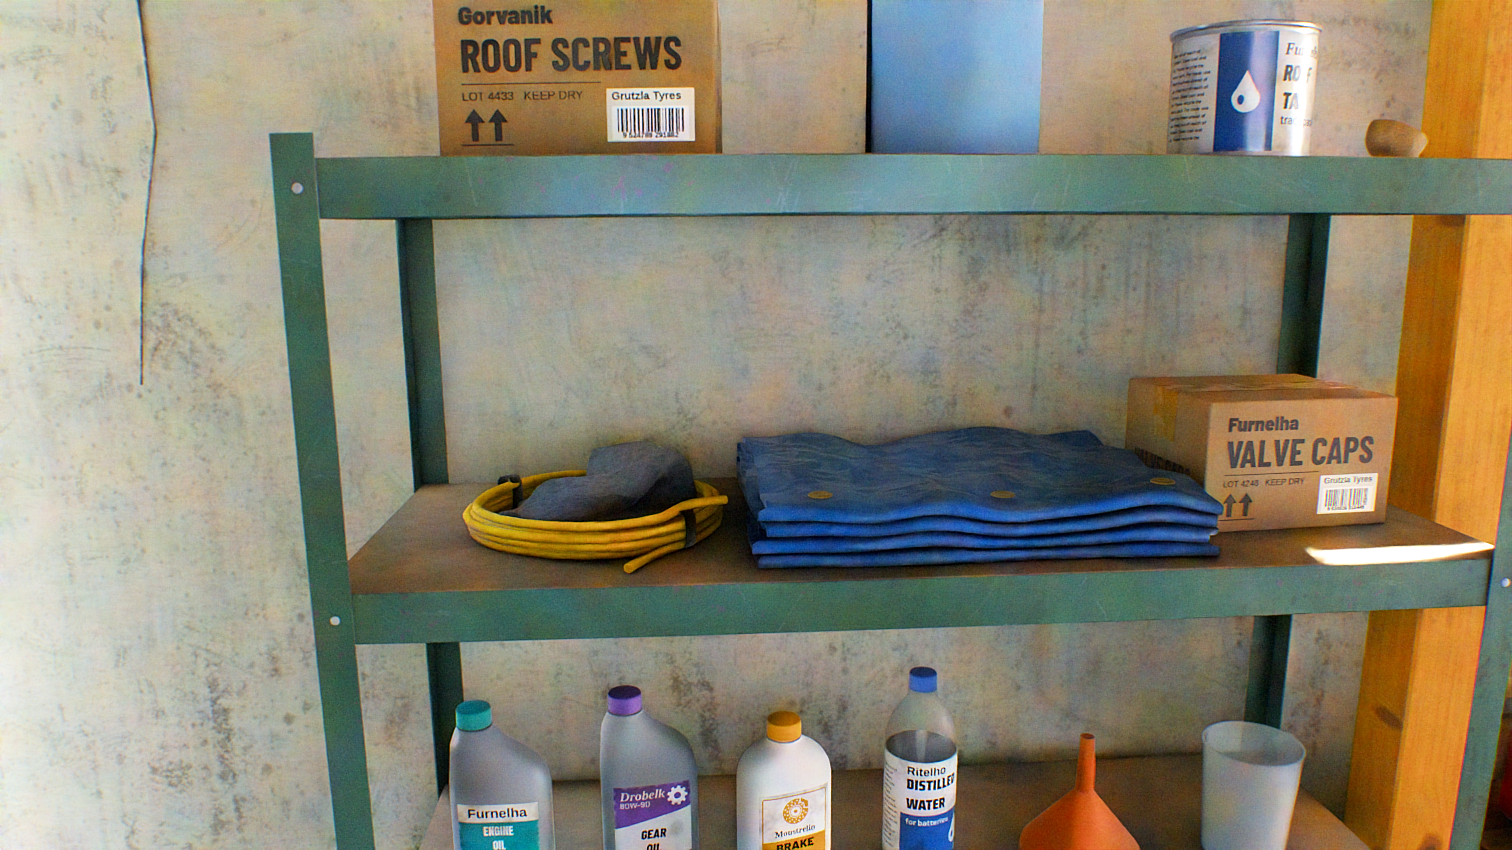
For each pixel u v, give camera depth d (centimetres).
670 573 100.0
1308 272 137.4
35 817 145.2
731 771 150.2
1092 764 123.3
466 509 113.6
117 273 131.5
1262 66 101.7
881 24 103.9
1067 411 142.9
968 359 140.6
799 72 132.1
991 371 141.2
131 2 125.4
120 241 130.8
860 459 116.2
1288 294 137.8
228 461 137.1
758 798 113.7
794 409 140.5
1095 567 100.6
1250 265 140.5
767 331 138.2
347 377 135.9
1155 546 102.6
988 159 91.1
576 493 116.8
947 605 99.0
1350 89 136.7
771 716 116.5
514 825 113.4
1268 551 104.8
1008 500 104.6
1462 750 134.6
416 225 129.2
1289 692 153.5
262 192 130.8
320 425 91.7
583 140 99.0
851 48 131.9
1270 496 111.2
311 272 89.1
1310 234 136.4
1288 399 109.7
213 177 130.0
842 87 132.7
